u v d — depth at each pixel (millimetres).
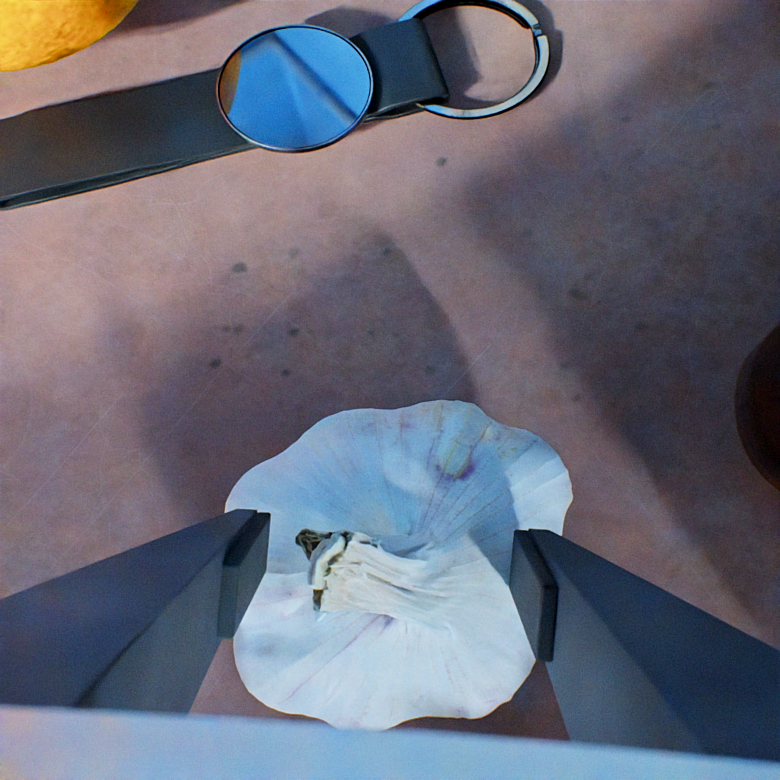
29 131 230
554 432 212
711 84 229
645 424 211
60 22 204
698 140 226
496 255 222
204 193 231
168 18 242
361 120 225
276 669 169
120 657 85
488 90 232
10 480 217
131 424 218
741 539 204
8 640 87
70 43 213
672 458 209
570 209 224
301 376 218
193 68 239
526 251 222
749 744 75
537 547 154
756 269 218
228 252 227
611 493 208
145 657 94
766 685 89
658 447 209
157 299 225
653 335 215
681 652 97
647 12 234
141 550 127
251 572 147
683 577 203
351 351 219
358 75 227
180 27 242
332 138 224
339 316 221
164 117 230
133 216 231
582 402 213
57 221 231
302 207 228
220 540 137
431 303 221
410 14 234
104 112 231
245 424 217
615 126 228
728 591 202
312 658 166
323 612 138
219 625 134
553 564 139
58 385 222
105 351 223
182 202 231
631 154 226
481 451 173
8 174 228
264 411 217
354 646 163
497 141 229
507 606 166
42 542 213
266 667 170
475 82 233
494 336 218
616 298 218
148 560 122
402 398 216
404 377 217
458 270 222
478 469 171
